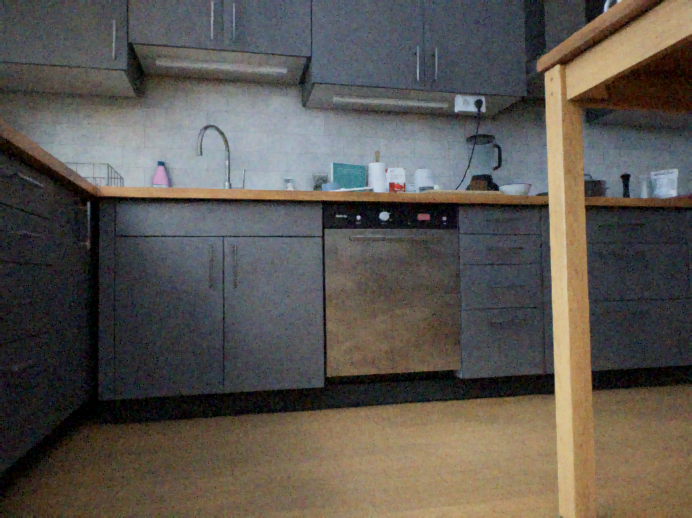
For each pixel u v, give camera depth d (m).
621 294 2.459
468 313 2.286
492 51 2.631
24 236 1.344
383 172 2.703
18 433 1.316
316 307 2.142
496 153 2.989
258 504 1.267
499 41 2.642
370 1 2.503
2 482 1.376
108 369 1.960
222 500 1.294
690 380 2.596
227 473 1.474
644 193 2.906
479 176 2.757
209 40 2.328
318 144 2.766
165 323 2.012
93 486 1.395
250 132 2.691
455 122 2.943
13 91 2.459
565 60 1.163
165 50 2.337
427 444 1.703
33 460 1.594
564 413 1.159
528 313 2.349
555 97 1.185
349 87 2.494
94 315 2.063
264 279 2.102
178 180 2.602
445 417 2.028
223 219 2.079
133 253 2.000
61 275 1.660
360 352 2.179
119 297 1.981
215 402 2.100
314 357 2.131
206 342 2.042
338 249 2.180
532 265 2.365
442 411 2.119
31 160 1.366
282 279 2.118
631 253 2.430
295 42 2.413
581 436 1.140
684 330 2.525
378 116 2.846
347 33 2.470
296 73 2.620
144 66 2.507
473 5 2.620
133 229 2.004
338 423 1.966
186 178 2.611
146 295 2.002
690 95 1.268
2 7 2.152
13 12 2.160
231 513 1.221
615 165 3.158
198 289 2.045
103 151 2.532
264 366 2.085
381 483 1.385
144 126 2.579
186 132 2.622
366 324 2.191
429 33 2.561
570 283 1.153
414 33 2.544
